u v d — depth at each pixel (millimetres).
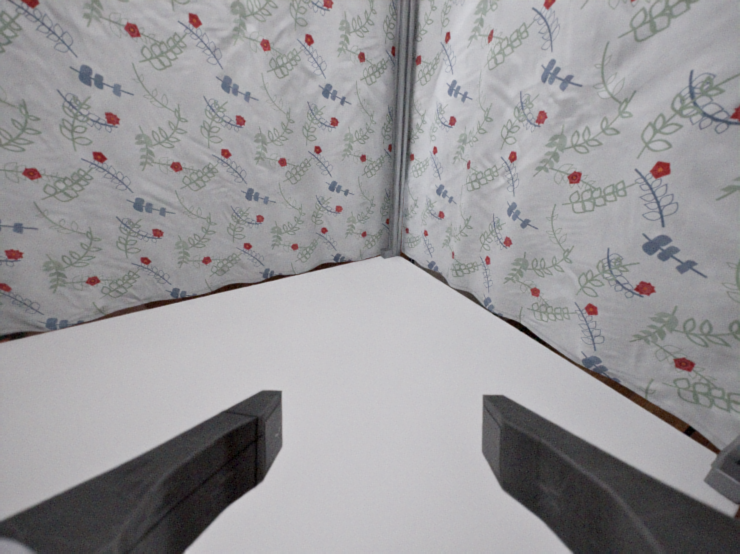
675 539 53
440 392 423
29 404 405
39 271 510
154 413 392
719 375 341
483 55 508
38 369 464
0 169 442
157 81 492
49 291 528
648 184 349
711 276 325
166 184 554
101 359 484
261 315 599
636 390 421
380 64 650
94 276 568
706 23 286
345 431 368
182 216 591
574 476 73
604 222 402
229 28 506
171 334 543
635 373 417
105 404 405
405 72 650
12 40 404
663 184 337
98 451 345
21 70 419
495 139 520
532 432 87
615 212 387
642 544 55
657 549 51
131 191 535
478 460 336
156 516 66
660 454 342
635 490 64
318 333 546
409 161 763
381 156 750
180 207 582
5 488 310
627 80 349
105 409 397
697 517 57
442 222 712
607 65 361
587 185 412
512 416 97
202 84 515
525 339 530
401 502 298
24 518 57
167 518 69
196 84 514
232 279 720
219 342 523
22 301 517
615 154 375
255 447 96
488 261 602
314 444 353
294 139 633
